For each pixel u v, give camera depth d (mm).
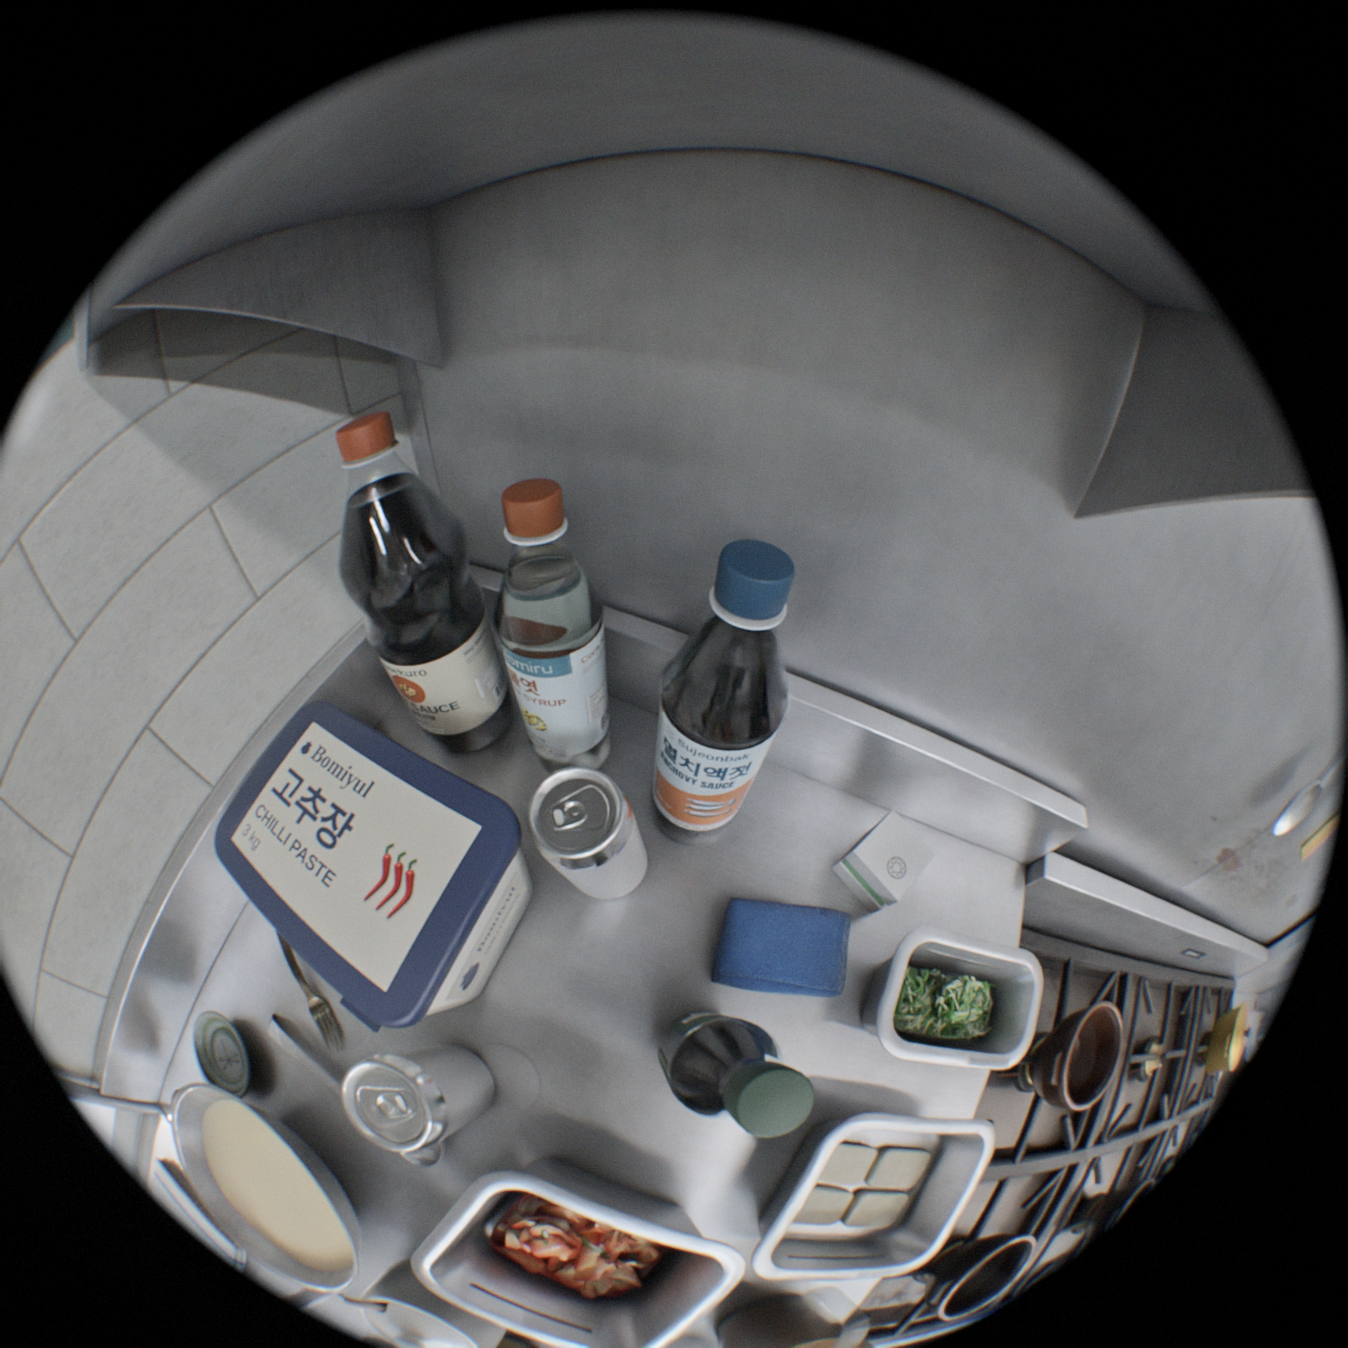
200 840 236
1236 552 73
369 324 186
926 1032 247
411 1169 174
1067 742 263
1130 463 96
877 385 179
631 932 329
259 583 266
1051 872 313
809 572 295
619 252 167
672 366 222
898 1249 97
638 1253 130
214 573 219
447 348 257
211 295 69
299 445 243
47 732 86
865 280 133
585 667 302
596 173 120
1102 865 318
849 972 304
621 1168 202
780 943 299
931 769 331
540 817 263
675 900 346
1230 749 134
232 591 242
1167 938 244
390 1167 170
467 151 72
